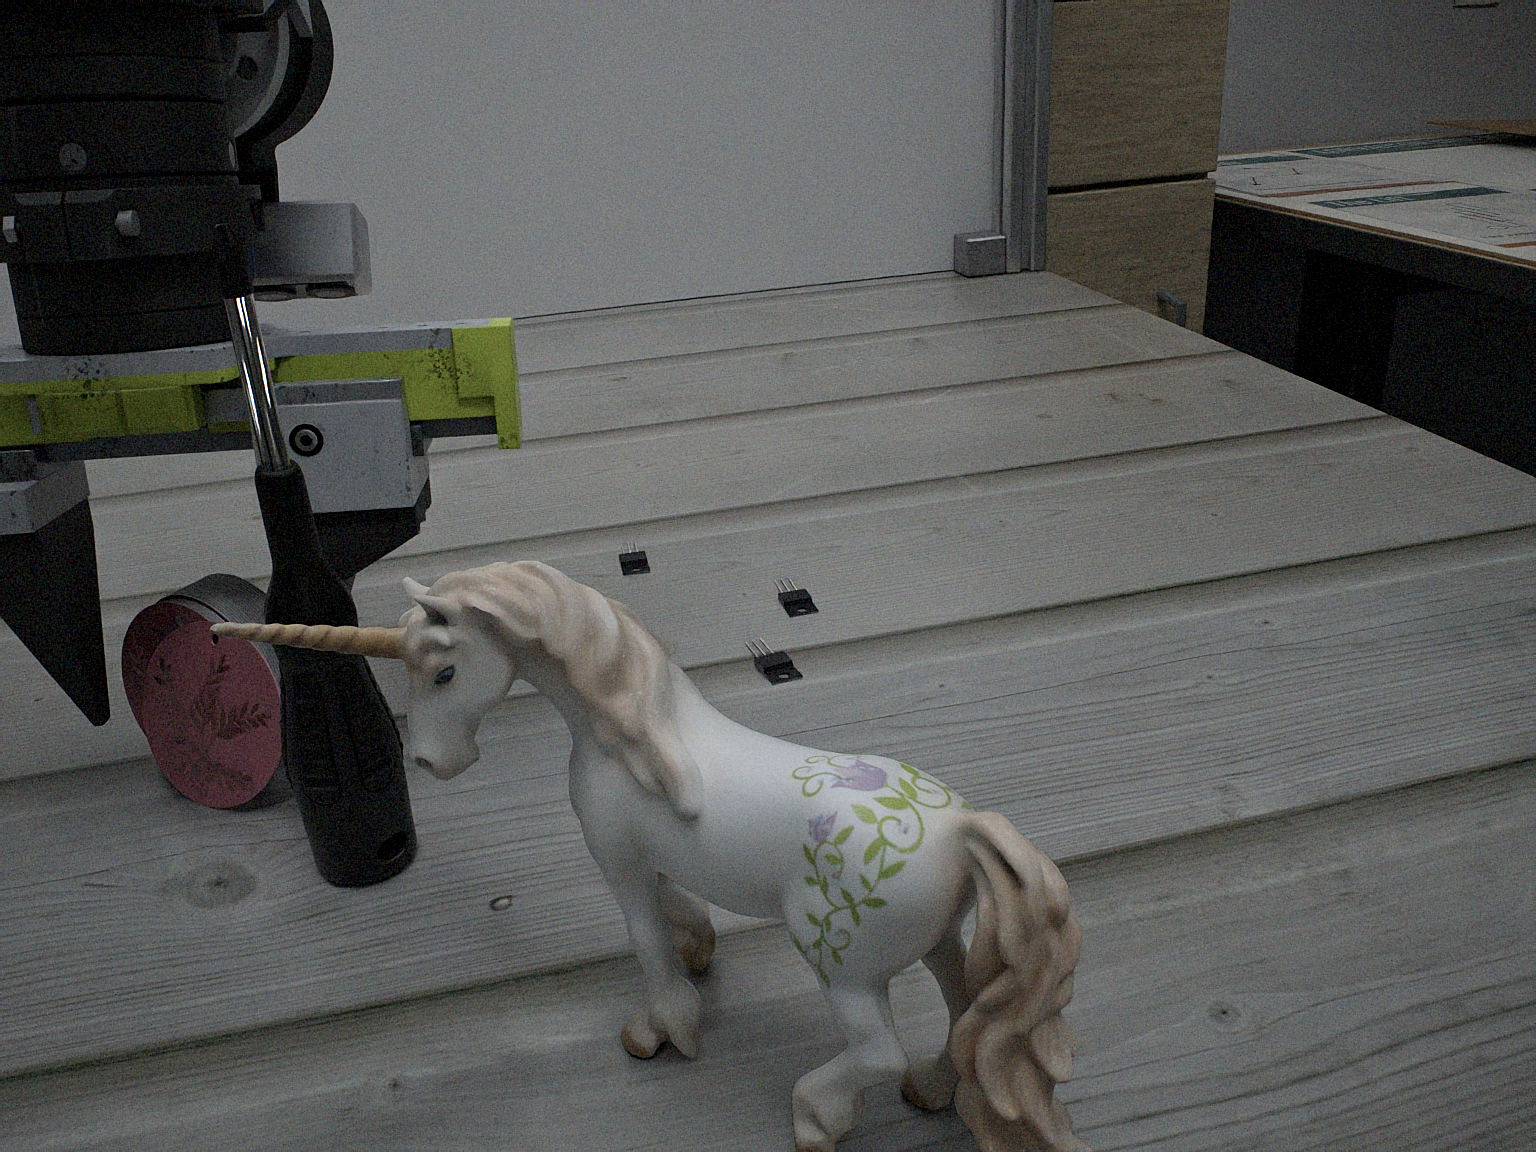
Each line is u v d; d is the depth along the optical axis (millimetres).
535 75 786
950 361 689
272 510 266
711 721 221
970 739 345
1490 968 254
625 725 217
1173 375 643
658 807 218
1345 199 1123
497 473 565
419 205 801
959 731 349
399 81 769
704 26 798
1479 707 344
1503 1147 215
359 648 216
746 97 823
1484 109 1586
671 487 536
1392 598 406
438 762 224
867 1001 201
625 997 263
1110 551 452
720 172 838
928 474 533
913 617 414
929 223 887
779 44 814
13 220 268
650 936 235
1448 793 309
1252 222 1137
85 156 275
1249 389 615
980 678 375
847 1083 208
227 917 293
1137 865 292
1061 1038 192
